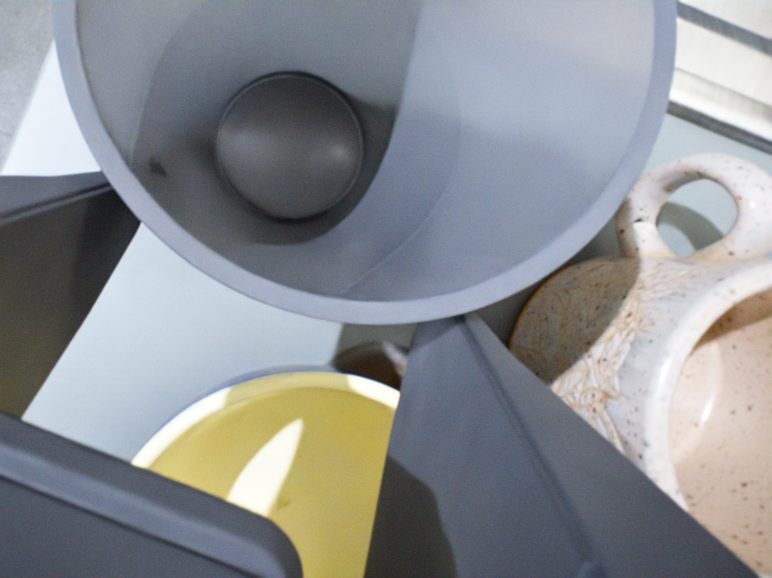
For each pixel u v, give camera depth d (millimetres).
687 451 242
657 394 161
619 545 54
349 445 224
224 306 235
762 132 259
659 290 184
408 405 106
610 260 231
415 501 89
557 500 58
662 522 61
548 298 233
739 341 234
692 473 231
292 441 224
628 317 185
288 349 237
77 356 229
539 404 77
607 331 189
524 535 60
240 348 235
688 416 245
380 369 240
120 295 231
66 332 104
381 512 100
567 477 62
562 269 251
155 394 231
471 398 83
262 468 224
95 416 228
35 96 232
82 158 233
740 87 261
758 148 262
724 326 238
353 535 224
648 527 59
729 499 211
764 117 260
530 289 249
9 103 1063
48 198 83
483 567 65
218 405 170
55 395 227
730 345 239
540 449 66
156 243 234
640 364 169
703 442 241
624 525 57
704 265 186
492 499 69
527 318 237
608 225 254
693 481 227
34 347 93
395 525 93
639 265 210
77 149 233
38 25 1076
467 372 88
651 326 173
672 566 54
